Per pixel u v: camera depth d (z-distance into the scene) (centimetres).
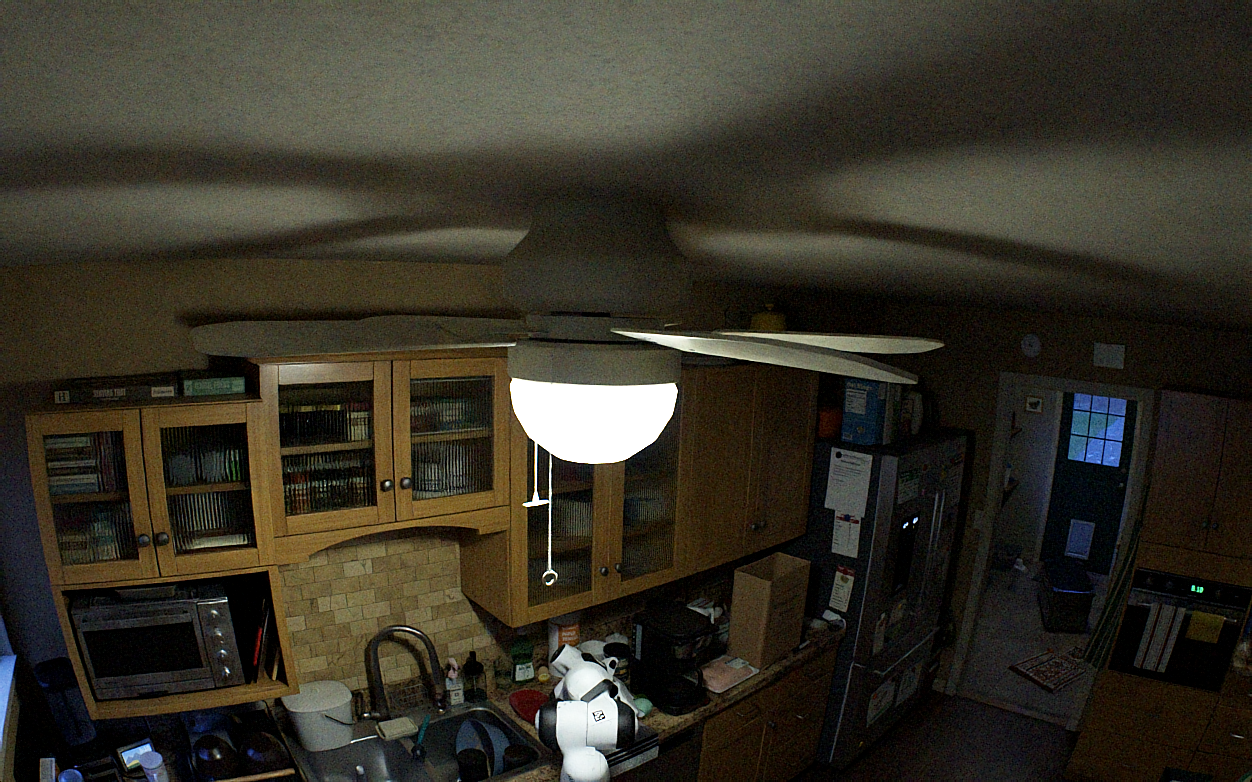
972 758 290.2
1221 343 233.5
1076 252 87.2
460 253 172.1
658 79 37.7
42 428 99.7
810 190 69.8
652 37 31.1
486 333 78.0
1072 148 38.2
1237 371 225.9
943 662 369.8
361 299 193.8
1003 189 55.8
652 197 81.5
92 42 21.4
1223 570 191.5
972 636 360.8
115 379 135.2
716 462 255.2
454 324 79.7
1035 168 45.9
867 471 280.8
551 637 243.0
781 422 280.3
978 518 355.7
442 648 222.4
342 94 38.4
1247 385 220.8
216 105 36.4
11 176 39.8
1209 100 21.8
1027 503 597.4
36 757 102.3
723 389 253.3
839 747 288.7
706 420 248.9
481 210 94.9
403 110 43.5
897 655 305.0
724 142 52.4
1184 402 213.1
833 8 25.4
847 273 187.5
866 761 304.9
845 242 114.1
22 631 119.7
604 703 132.2
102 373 140.8
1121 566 258.2
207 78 31.1
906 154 49.5
